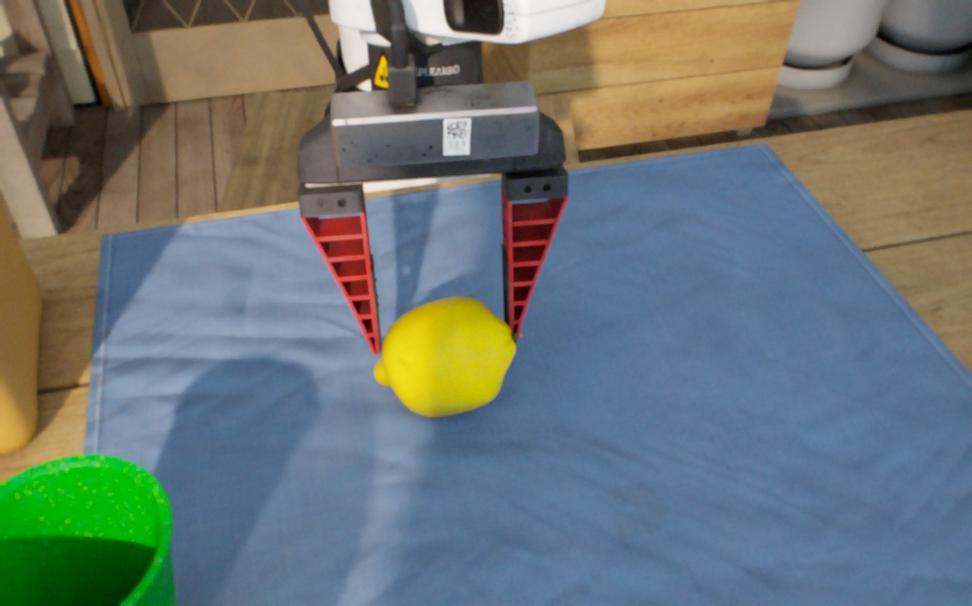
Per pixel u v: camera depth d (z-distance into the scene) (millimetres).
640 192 678
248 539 448
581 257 619
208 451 487
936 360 554
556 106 1056
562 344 556
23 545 359
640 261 617
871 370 546
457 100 375
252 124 1009
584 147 2138
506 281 482
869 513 470
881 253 633
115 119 2258
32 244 614
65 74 2218
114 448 487
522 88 383
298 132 999
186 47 2216
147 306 571
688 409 519
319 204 441
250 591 427
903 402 528
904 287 606
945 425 516
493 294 588
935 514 470
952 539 459
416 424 505
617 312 579
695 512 467
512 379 533
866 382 539
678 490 477
